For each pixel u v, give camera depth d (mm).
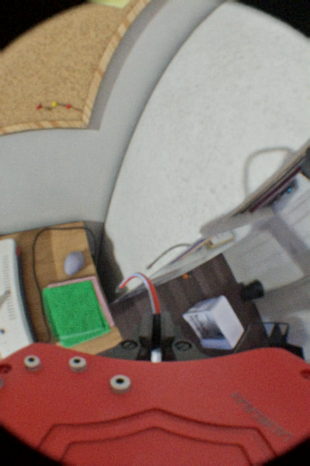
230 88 101
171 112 186
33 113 126
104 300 393
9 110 83
